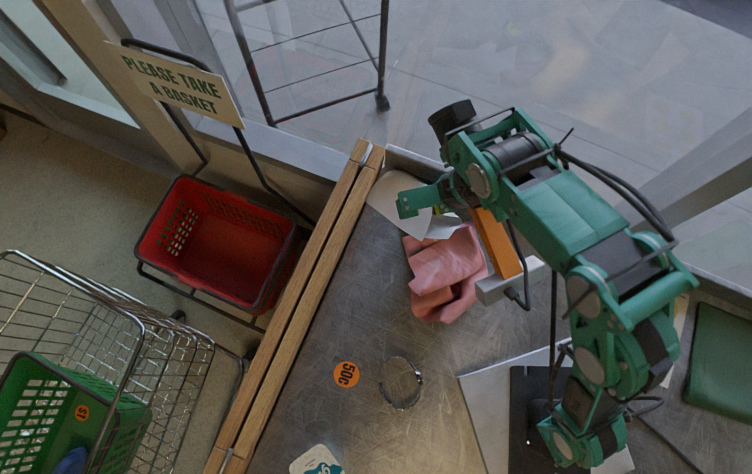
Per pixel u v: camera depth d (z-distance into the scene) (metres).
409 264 0.687
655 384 0.316
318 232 0.628
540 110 1.838
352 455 0.590
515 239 0.505
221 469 0.513
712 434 0.598
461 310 0.623
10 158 1.726
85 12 0.722
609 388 0.338
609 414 0.432
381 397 0.619
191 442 1.369
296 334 0.581
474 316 0.660
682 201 0.594
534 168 0.384
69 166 1.714
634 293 0.320
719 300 0.672
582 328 0.328
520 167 0.380
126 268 1.568
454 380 0.628
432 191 0.558
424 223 0.659
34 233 1.608
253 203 1.198
